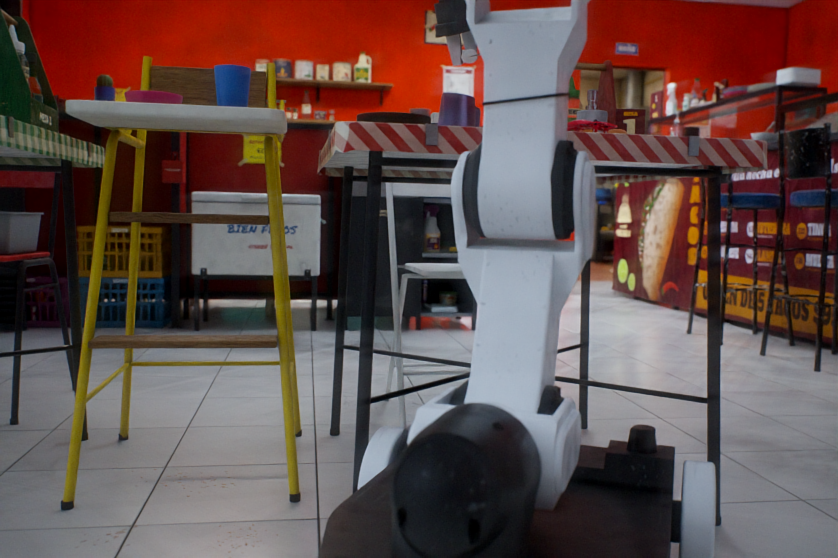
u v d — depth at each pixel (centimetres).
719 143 142.2
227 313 455.5
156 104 140.9
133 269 191.3
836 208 347.0
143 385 263.2
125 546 137.0
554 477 95.0
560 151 107.9
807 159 324.4
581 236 110.6
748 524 153.7
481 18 113.4
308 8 694.9
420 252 401.2
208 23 682.5
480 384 108.6
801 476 184.0
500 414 93.2
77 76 669.0
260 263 386.1
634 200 591.7
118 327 389.3
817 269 379.0
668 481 120.9
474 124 168.7
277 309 162.0
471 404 95.6
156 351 327.2
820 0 713.5
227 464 182.8
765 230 422.2
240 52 688.6
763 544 144.3
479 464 80.8
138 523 147.2
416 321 405.3
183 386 263.2
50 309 390.8
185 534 142.6
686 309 534.8
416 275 219.2
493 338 110.3
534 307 109.9
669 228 534.1
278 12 691.1
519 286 111.4
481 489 79.9
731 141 142.6
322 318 443.5
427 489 80.9
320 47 699.2
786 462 194.6
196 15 680.4
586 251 112.0
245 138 426.0
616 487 122.4
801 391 278.9
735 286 451.1
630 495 119.0
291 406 161.2
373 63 707.7
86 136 413.1
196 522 148.4
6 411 225.5
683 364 326.2
